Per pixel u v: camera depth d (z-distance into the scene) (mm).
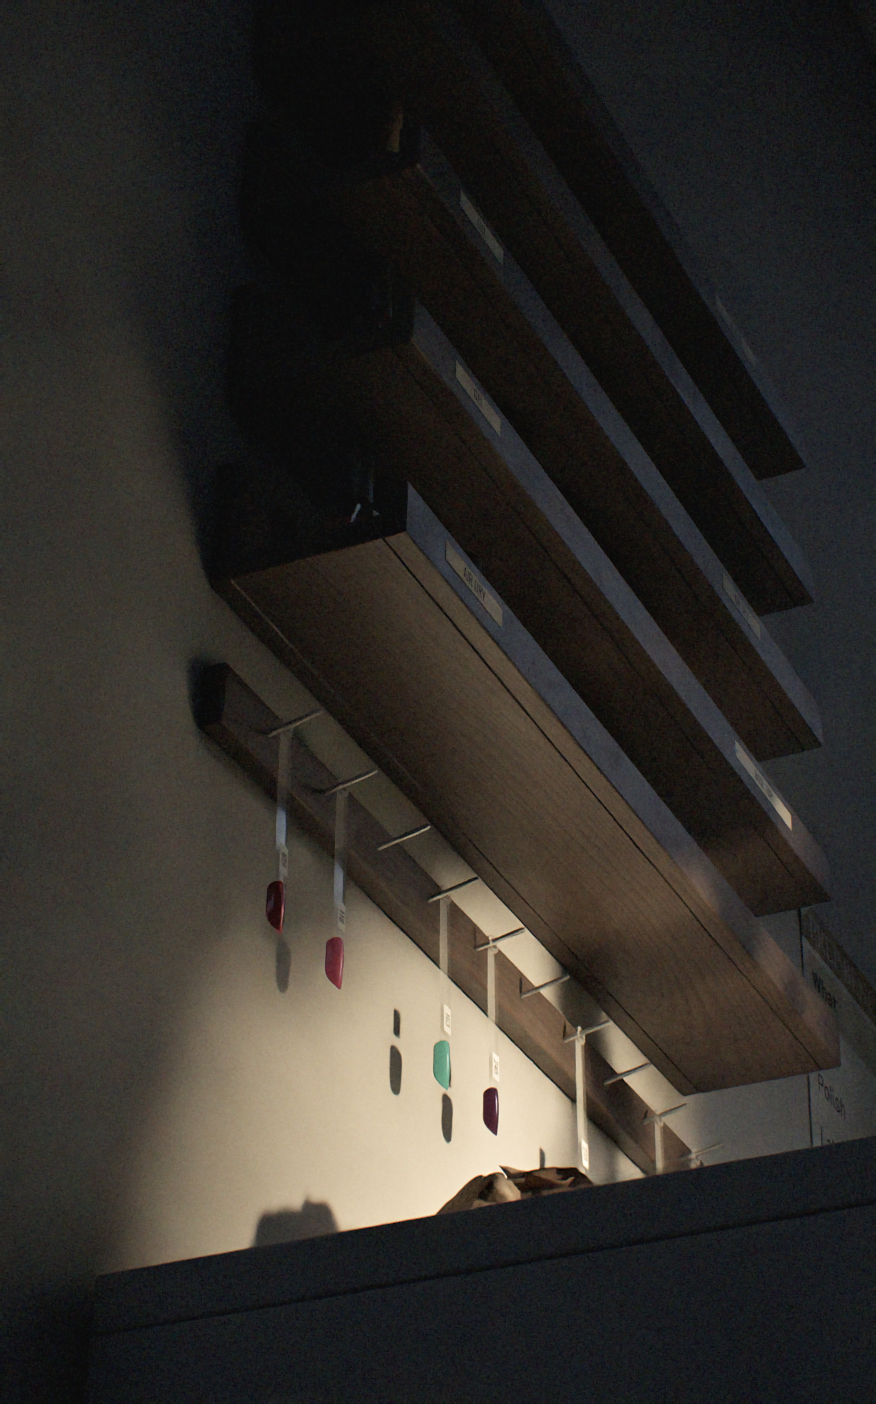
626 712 1630
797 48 2716
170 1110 1206
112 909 1201
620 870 1552
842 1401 951
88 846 1195
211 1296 1081
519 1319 1019
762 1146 1887
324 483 1467
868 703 2395
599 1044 1666
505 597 1543
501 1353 1016
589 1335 1004
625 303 1695
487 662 1396
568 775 1477
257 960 1308
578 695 1469
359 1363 1039
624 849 1535
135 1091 1184
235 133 1498
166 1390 1068
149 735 1265
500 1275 1032
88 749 1214
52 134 1313
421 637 1380
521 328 1536
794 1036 1704
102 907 1194
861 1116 2094
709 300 1860
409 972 1453
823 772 2224
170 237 1399
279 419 1426
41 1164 1108
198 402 1385
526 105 1712
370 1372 1035
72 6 1361
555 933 1611
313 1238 1075
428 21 1510
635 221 1790
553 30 1691
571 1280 1018
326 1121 1332
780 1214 997
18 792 1155
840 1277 974
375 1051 1396
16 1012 1117
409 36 1519
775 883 1780
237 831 1319
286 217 1470
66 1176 1122
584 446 1615
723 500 1834
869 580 2494
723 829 1730
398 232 1478
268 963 1317
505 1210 1045
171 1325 1082
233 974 1284
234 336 1431
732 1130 1841
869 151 2901
